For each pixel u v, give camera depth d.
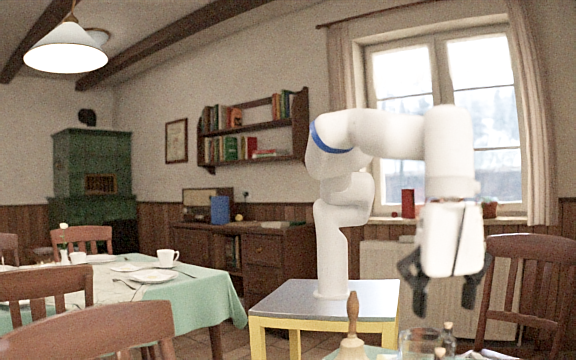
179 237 3.306
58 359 0.495
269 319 1.063
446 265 0.509
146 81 4.357
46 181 4.109
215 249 3.108
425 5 2.388
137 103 4.470
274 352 2.441
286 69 3.106
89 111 4.353
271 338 2.702
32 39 2.610
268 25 3.218
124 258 1.876
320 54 2.910
